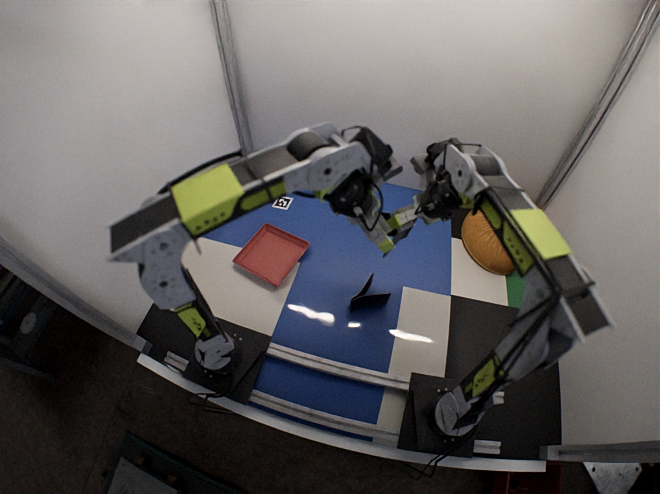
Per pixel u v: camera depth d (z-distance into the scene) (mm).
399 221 469
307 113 894
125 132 508
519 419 510
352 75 741
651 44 307
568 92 536
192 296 344
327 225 913
